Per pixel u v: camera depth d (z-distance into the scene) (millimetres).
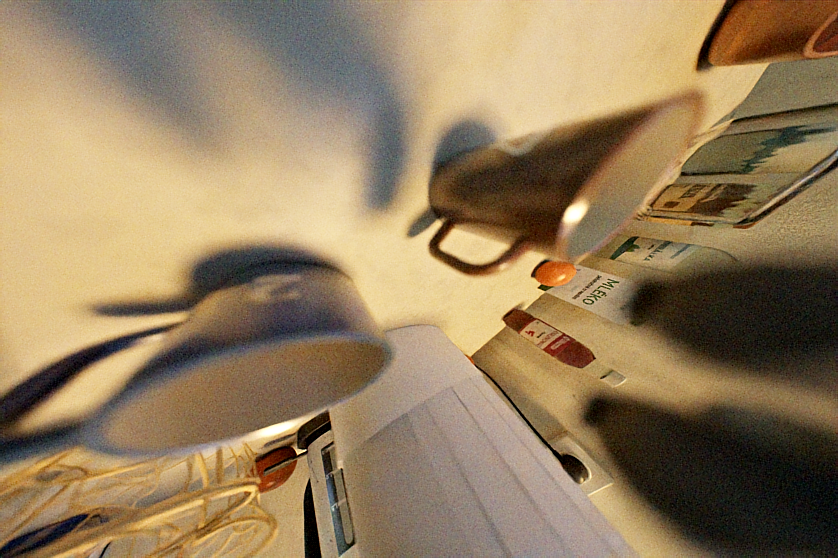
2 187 56
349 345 123
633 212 89
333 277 107
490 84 102
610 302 302
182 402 66
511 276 287
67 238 68
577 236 105
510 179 72
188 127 65
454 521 97
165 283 90
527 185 67
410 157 106
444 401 151
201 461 170
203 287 98
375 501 114
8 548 143
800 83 351
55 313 78
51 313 78
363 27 69
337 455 154
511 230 84
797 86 352
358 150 92
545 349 334
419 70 84
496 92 106
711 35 159
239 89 65
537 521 99
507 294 331
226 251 93
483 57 92
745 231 327
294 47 65
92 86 53
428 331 235
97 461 138
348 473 136
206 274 95
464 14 80
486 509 100
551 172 60
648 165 77
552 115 134
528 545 91
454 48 85
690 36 148
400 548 97
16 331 76
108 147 60
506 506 102
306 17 62
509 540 92
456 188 100
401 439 129
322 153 87
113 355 75
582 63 119
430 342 213
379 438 135
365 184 104
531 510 103
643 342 355
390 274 159
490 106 109
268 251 102
